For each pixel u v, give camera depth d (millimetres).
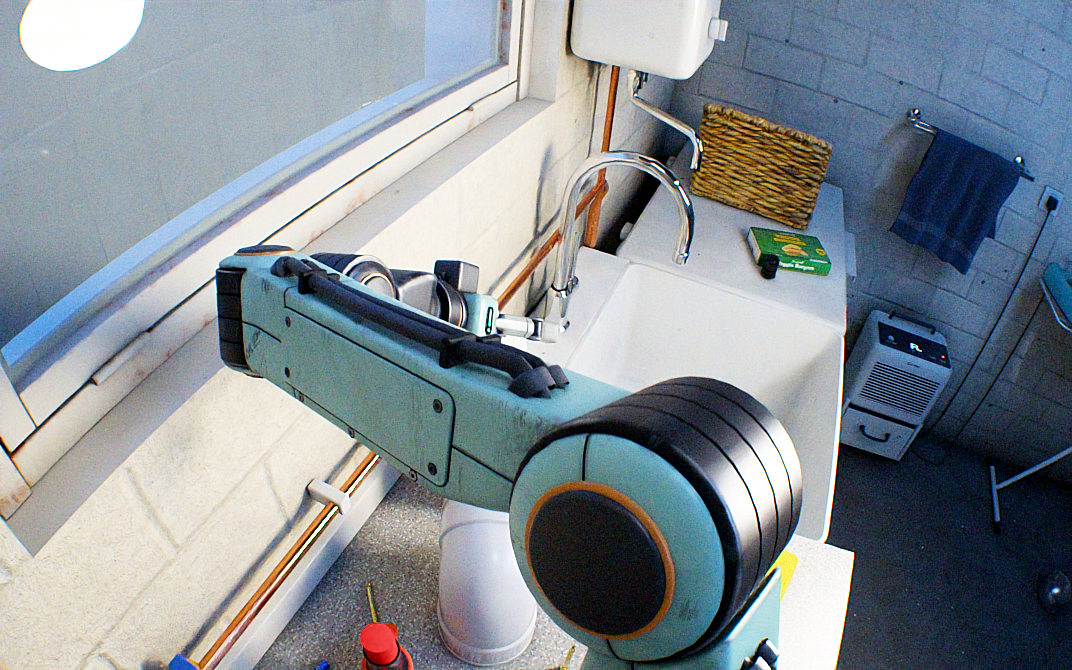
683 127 915
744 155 1474
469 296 418
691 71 844
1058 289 1355
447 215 735
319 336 227
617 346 1412
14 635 277
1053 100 1235
